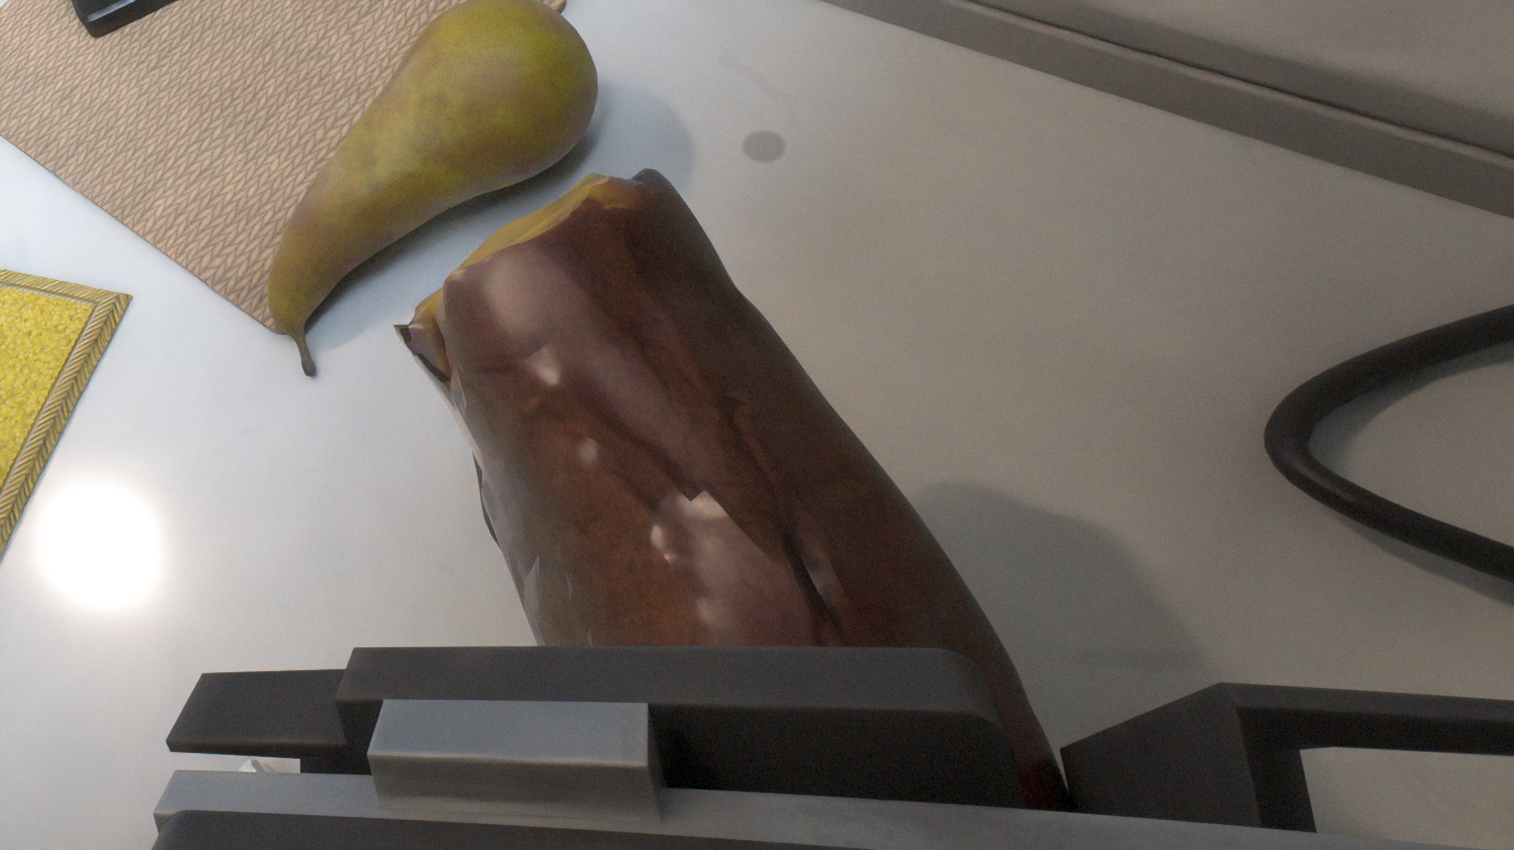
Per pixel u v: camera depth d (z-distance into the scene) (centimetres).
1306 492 25.3
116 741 31.3
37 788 31.3
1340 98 32.6
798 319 32.1
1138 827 7.9
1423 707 8.4
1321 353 27.9
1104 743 13.3
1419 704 8.4
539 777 9.0
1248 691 8.7
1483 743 8.2
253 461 34.8
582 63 34.3
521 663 10.1
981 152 33.3
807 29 37.6
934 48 35.8
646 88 38.2
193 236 40.2
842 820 8.4
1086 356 29.3
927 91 35.0
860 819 8.4
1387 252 28.8
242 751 10.8
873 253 32.5
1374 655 24.6
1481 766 23.3
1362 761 23.7
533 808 9.1
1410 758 23.6
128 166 43.2
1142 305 29.6
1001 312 30.6
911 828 8.3
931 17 40.1
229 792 10.2
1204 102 35.5
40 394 38.2
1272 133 34.8
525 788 9.1
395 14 43.4
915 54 35.8
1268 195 30.3
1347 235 29.2
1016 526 27.6
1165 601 26.0
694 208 35.1
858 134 34.8
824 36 37.3
